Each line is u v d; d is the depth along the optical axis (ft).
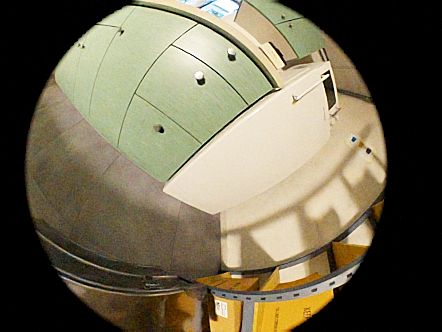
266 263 1.105
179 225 1.925
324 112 0.505
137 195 1.605
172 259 1.263
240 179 1.637
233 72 0.664
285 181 2.017
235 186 1.767
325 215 0.664
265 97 0.889
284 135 1.023
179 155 1.464
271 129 1.006
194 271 1.304
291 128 0.927
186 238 1.820
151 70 0.597
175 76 0.711
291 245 0.985
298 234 1.015
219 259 1.921
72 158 0.524
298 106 0.680
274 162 1.353
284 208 1.677
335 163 0.760
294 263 0.587
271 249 1.286
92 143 1.050
